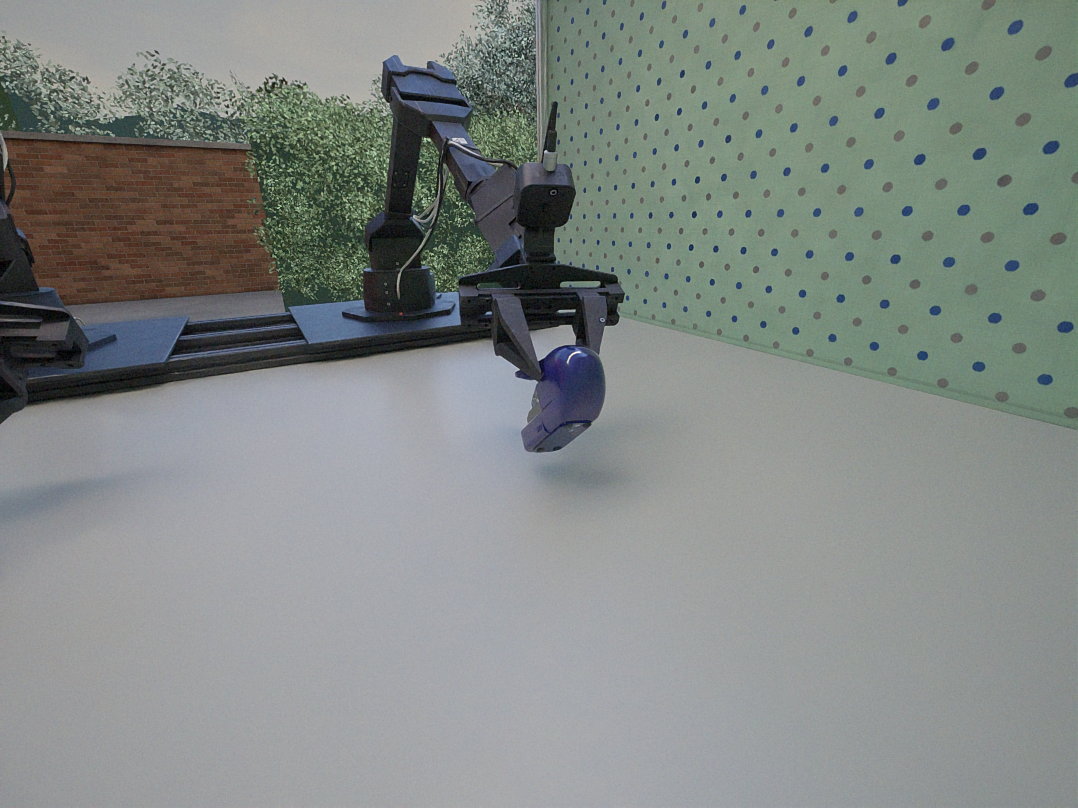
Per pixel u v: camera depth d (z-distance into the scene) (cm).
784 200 68.8
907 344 59.1
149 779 18.8
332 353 75.5
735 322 79.9
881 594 27.5
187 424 52.0
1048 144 45.7
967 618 25.8
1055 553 30.6
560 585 28.5
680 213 85.4
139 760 19.5
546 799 18.0
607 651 24.1
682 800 17.9
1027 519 34.0
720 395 58.3
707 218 80.7
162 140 607.8
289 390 62.0
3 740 20.3
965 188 51.5
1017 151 47.6
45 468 43.0
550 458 43.6
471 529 33.8
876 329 61.7
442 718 21.0
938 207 53.8
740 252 76.5
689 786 18.4
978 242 51.5
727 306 80.7
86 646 24.8
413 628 25.6
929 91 52.5
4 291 65.2
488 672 23.1
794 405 54.9
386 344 79.5
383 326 81.2
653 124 86.7
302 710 21.4
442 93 63.9
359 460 43.7
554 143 37.6
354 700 21.8
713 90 75.1
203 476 41.3
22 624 26.2
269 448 46.2
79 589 28.7
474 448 45.7
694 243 84.0
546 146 41.7
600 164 101.1
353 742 20.1
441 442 47.0
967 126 50.4
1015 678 22.4
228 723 20.9
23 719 21.2
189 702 21.9
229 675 23.1
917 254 56.4
